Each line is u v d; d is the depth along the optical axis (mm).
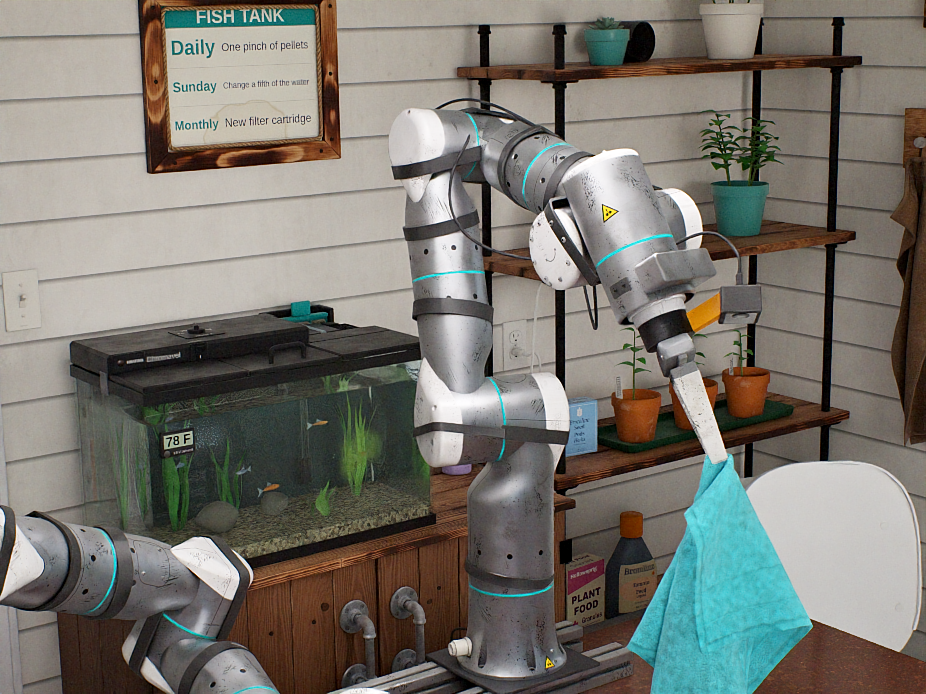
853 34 3903
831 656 2480
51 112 3044
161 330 3124
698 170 4074
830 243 3887
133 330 3215
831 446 4137
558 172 2109
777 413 3950
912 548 3180
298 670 3043
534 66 3533
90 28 3063
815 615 3167
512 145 2183
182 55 3175
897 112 3830
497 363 3785
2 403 3077
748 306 1851
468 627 2354
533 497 2269
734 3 3720
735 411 3966
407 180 2265
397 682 2312
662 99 3963
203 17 3189
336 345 3119
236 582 2038
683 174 4046
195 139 3220
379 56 3457
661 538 4205
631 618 2654
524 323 3807
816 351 4134
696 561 1805
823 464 3151
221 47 3222
